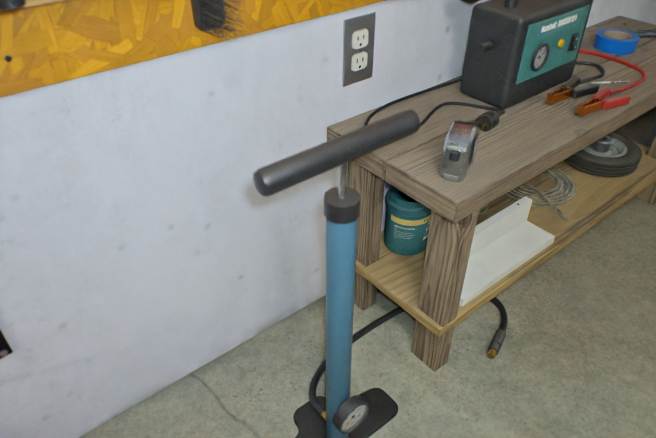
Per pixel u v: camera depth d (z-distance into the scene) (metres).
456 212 0.794
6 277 0.735
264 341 1.133
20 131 0.658
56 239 0.755
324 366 1.068
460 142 0.796
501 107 1.009
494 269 1.088
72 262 0.788
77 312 0.835
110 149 0.742
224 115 0.833
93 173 0.743
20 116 0.650
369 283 1.161
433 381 1.056
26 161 0.679
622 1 1.469
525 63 0.970
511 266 1.095
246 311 1.089
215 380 1.057
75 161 0.719
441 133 0.946
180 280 0.937
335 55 0.917
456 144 0.798
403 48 1.014
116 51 0.673
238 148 0.880
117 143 0.744
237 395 1.030
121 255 0.836
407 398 1.026
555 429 0.976
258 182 0.545
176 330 0.989
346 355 0.791
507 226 1.162
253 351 1.112
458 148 0.798
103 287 0.843
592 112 0.997
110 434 0.967
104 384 0.941
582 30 1.043
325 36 0.884
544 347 1.122
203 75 0.778
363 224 1.066
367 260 1.114
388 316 1.171
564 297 1.234
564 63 1.060
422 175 0.841
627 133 1.839
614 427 0.979
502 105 1.005
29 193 0.701
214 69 0.784
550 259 1.336
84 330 0.859
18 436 0.877
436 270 0.944
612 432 0.972
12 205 0.694
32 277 0.759
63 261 0.778
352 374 1.068
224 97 0.818
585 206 1.288
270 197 0.979
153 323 0.945
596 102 1.009
